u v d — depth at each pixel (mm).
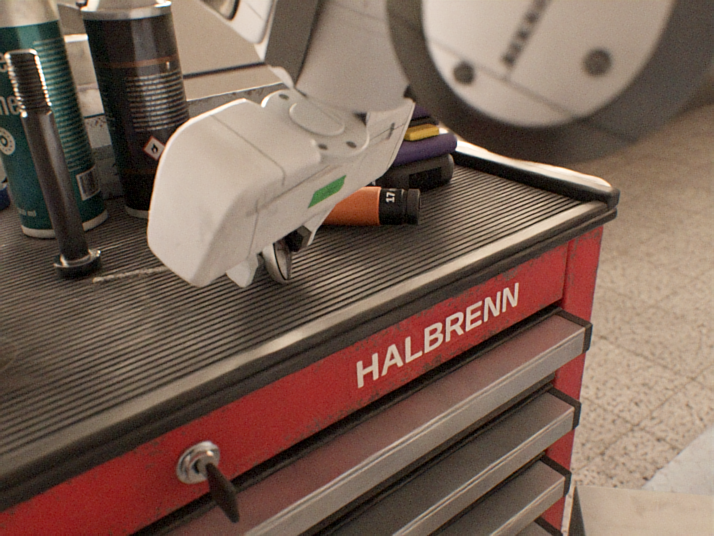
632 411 1790
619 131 194
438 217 528
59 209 437
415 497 474
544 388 577
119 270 468
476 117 197
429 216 530
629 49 171
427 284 419
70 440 300
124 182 543
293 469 394
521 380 482
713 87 4640
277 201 347
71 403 335
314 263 463
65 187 434
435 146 558
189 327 394
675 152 3753
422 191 583
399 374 442
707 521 445
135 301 426
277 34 300
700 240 2717
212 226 305
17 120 476
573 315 533
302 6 282
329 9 283
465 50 184
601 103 182
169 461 345
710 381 1890
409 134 542
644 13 167
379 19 285
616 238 2771
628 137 199
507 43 177
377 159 436
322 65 299
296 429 397
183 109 532
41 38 464
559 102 183
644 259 2588
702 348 2036
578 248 531
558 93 181
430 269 449
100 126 680
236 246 339
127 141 520
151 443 333
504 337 508
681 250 2643
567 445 647
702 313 2216
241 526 357
